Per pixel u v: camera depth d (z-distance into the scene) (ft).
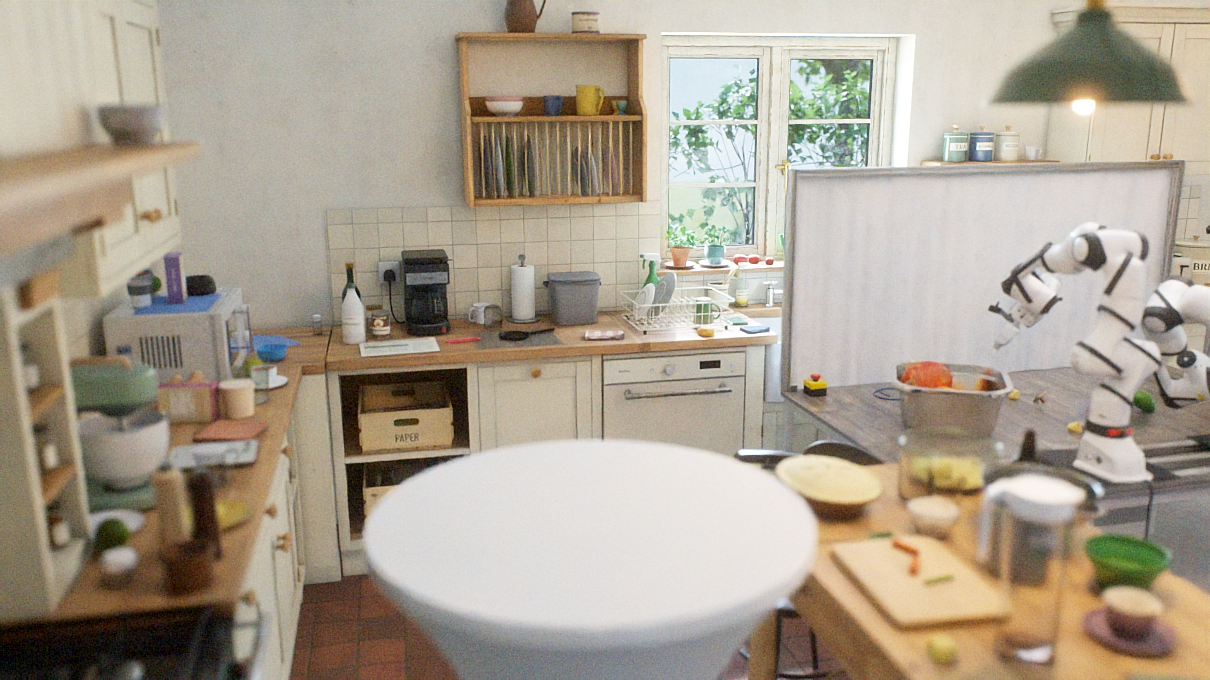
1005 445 10.808
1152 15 14.361
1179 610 6.064
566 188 14.147
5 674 5.585
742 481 6.406
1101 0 5.583
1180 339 10.890
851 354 13.046
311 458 11.907
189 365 10.477
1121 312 9.373
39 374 6.447
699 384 13.180
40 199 3.447
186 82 12.755
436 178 13.719
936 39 14.854
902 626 5.834
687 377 13.105
